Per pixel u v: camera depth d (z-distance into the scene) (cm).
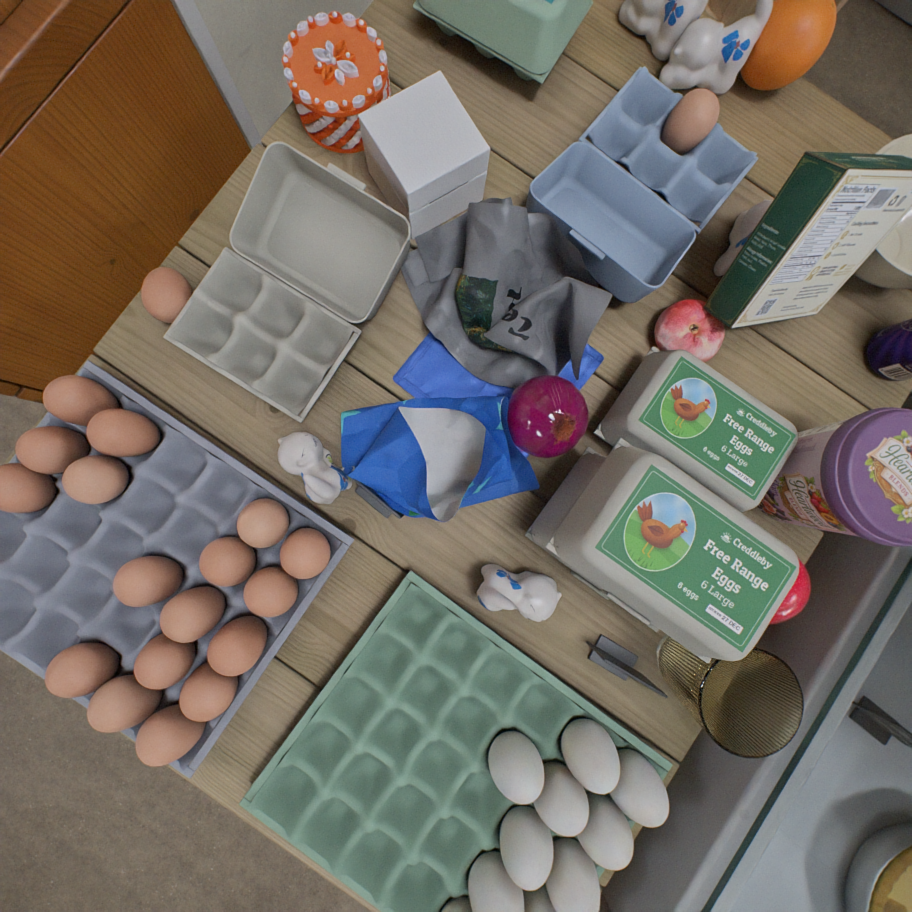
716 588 28.7
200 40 58.2
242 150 63.6
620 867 33.9
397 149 37.7
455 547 42.3
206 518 40.3
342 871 37.0
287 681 40.9
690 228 41.8
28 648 38.1
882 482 32.7
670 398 36.8
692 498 29.1
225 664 34.9
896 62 136.6
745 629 28.6
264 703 40.7
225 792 40.1
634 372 44.1
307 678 41.5
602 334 44.3
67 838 113.0
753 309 38.1
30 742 114.2
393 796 39.5
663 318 42.1
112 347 42.5
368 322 43.5
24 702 114.8
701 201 43.8
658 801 34.5
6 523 40.1
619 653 41.8
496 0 38.8
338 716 38.9
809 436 37.7
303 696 40.9
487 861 37.0
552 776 36.7
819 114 46.8
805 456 36.6
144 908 112.5
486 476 38.5
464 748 38.8
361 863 38.5
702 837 41.0
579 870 35.5
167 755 34.6
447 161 37.8
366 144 40.1
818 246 34.5
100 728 34.4
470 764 37.9
